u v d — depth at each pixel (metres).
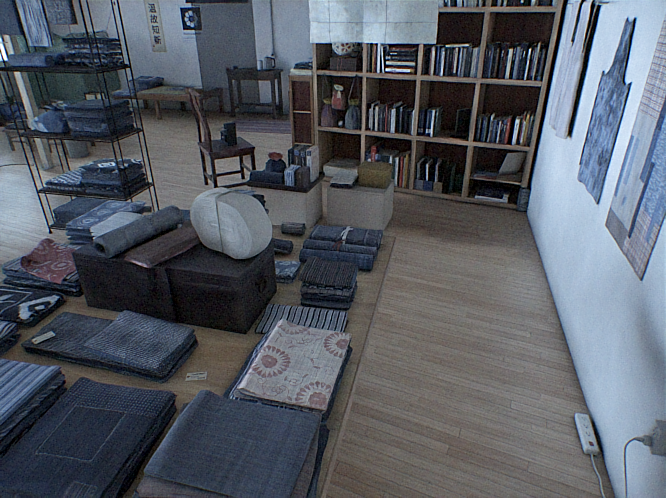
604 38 2.672
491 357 2.644
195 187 5.179
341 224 4.198
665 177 1.747
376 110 4.743
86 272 1.634
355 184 4.145
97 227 1.698
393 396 2.383
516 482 1.949
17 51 5.239
